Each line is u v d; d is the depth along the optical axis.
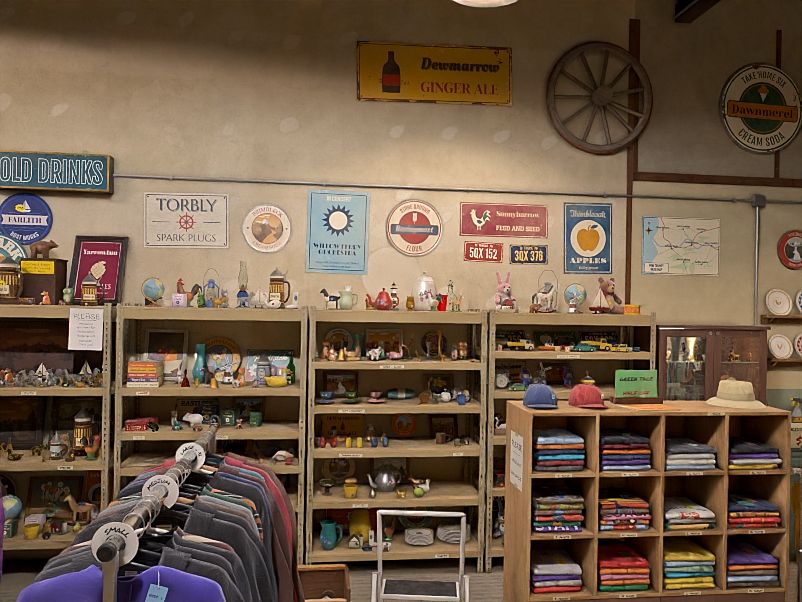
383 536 4.824
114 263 4.688
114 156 4.757
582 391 3.270
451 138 5.064
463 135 5.076
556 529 3.127
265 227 4.884
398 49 5.006
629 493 3.350
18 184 4.568
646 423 3.303
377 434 4.996
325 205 4.941
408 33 5.022
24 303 4.273
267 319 4.404
